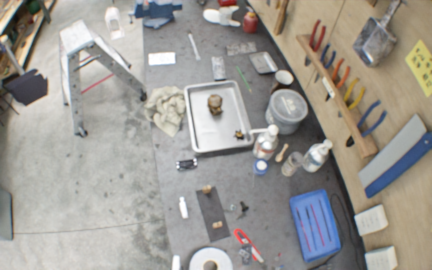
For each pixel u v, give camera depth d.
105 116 1.969
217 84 1.007
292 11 0.850
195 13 1.311
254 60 1.121
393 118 0.488
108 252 1.456
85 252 1.439
